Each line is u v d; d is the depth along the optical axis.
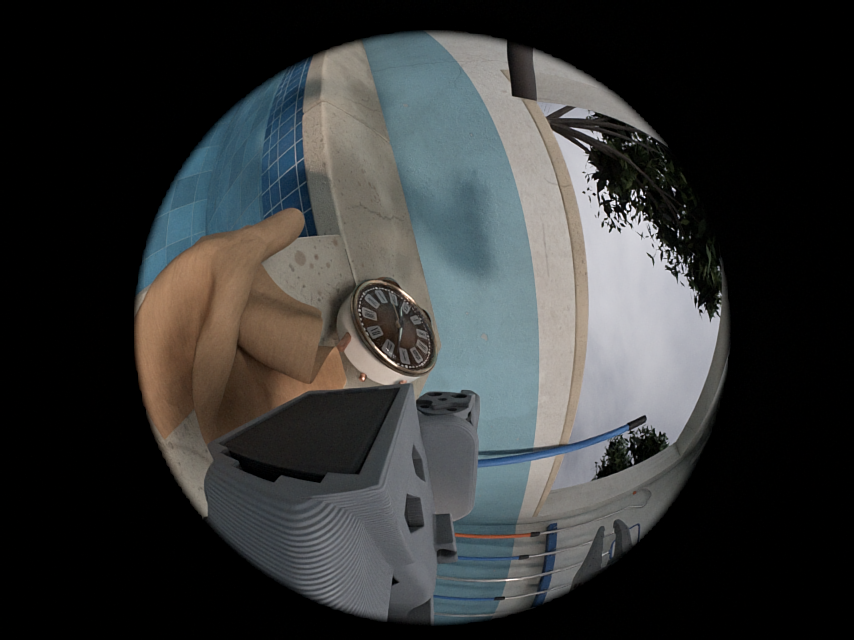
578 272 0.404
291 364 0.099
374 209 0.296
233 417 0.067
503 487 0.796
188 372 0.055
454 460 0.056
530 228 0.401
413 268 0.430
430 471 0.056
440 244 0.465
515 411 0.597
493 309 0.495
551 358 0.504
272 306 0.100
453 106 0.307
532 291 0.454
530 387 0.552
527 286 0.453
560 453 0.583
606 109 0.199
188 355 0.054
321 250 0.188
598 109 0.233
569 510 0.850
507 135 0.319
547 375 0.525
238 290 0.052
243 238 0.052
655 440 3.102
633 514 0.490
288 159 0.212
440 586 0.603
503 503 0.877
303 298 0.165
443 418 0.057
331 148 0.189
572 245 0.386
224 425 0.057
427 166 0.395
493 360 0.548
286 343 0.098
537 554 0.638
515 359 0.531
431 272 0.497
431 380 0.623
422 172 0.404
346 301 0.189
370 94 0.267
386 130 0.354
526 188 0.366
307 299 0.169
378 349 0.170
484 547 0.916
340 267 0.216
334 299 0.204
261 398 0.100
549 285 0.438
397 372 0.177
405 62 0.225
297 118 0.173
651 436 3.406
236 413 0.070
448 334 0.550
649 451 3.263
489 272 0.464
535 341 0.498
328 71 0.108
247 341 0.086
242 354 0.095
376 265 0.291
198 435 0.053
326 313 0.191
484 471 0.762
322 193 0.210
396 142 0.380
